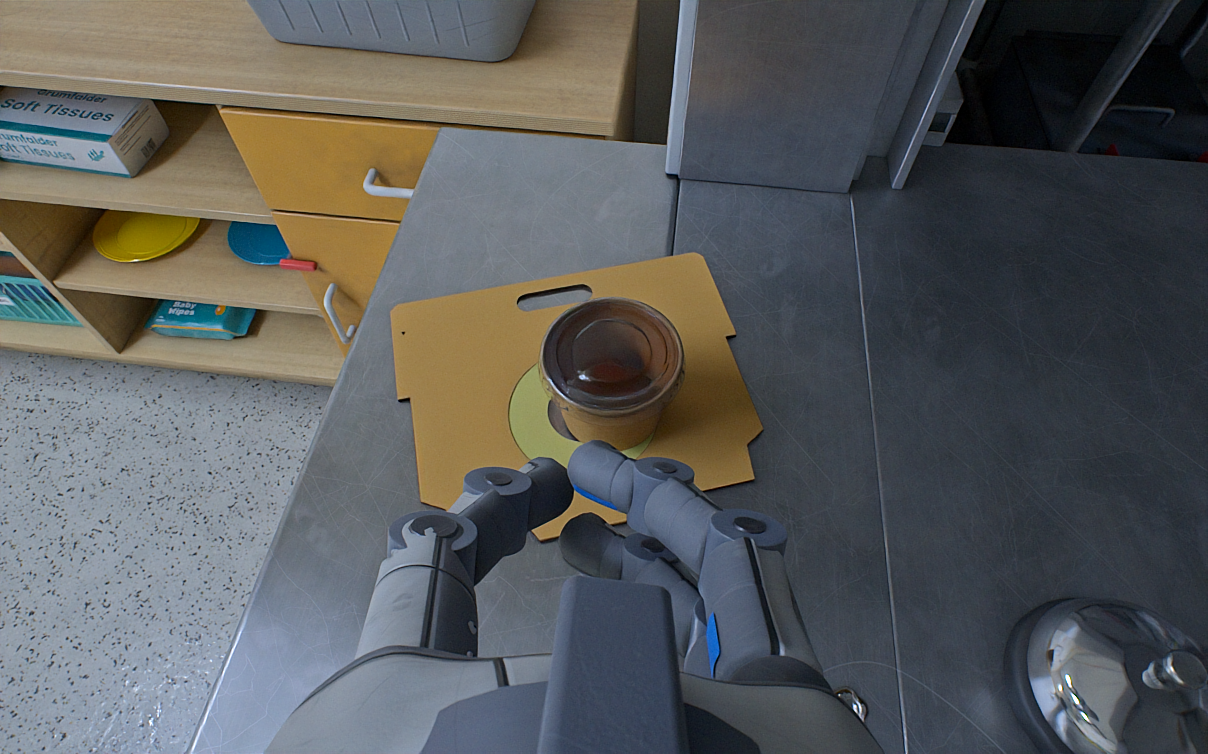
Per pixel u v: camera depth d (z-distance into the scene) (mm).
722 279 483
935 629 353
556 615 356
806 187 532
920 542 378
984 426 419
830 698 101
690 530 167
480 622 354
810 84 463
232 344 1472
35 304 1444
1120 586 365
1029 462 405
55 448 1432
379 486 396
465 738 81
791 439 414
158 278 1282
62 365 1547
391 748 85
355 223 1017
